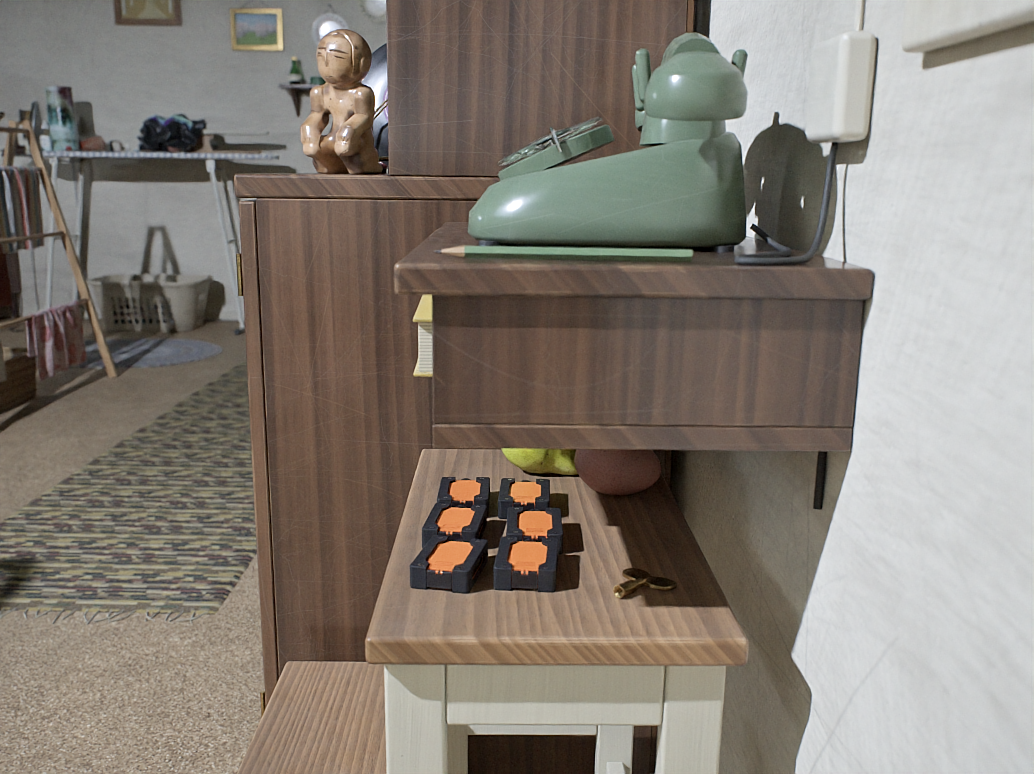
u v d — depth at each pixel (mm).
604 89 962
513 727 1039
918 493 470
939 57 451
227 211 4902
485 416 551
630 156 616
